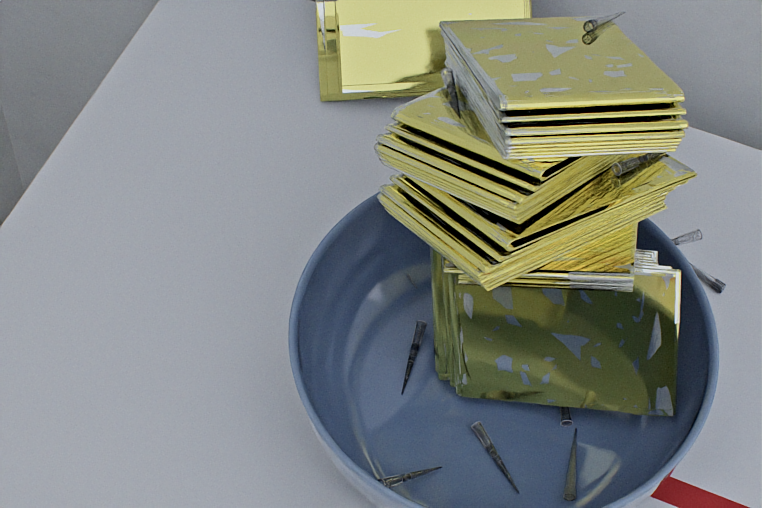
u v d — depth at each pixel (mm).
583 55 970
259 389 1073
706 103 1240
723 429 1060
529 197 906
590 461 1037
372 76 1184
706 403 980
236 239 1138
